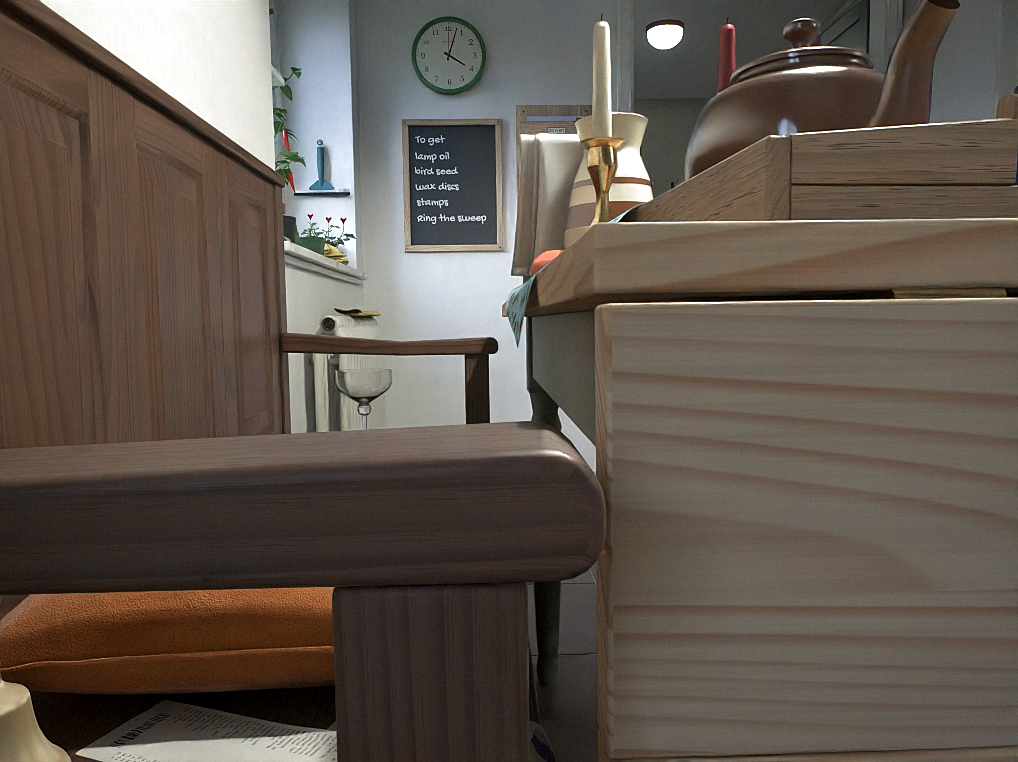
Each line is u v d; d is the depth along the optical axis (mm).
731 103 468
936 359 246
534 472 189
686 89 5702
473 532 190
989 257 274
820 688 254
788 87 447
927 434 248
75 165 807
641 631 250
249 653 510
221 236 1238
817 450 247
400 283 3008
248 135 1546
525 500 190
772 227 270
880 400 247
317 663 519
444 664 197
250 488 187
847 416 247
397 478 188
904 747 257
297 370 1919
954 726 256
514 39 2949
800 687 254
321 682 531
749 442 247
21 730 441
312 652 513
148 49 1085
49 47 752
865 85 441
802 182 325
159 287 1000
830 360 245
